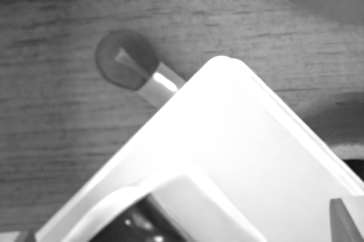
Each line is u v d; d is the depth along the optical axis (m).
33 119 0.408
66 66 0.398
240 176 0.178
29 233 0.149
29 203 0.422
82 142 0.410
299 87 0.396
